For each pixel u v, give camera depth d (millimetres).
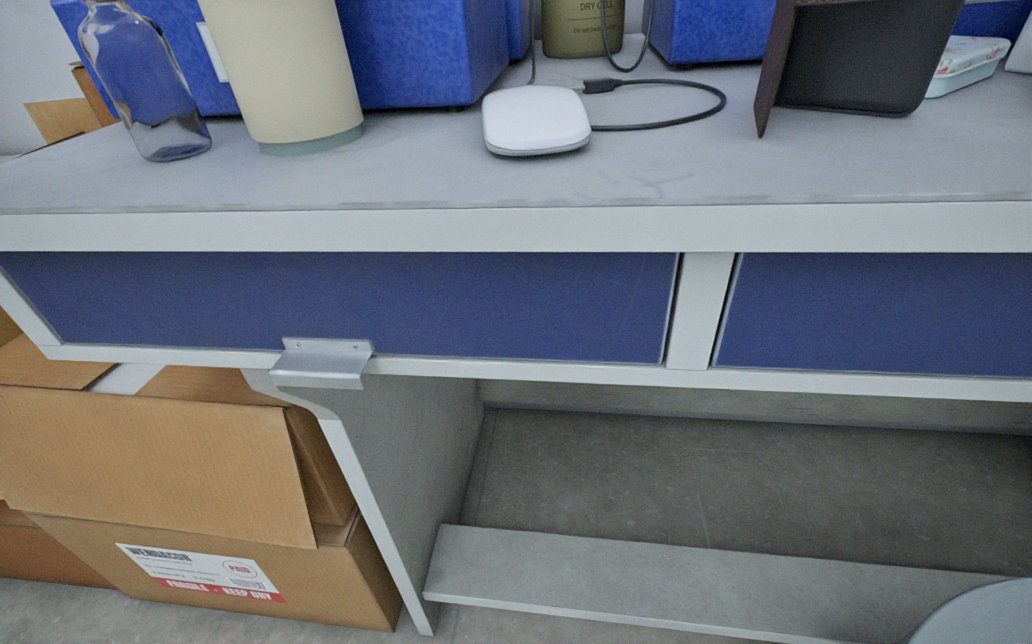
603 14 411
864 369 246
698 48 364
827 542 774
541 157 237
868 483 851
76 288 290
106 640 736
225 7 228
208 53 318
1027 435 906
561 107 239
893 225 181
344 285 260
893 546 761
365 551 607
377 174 234
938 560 739
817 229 186
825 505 824
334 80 261
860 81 245
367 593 632
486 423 1030
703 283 228
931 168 190
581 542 685
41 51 717
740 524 808
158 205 223
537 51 526
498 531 707
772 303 230
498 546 689
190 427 478
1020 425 847
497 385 970
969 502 809
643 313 244
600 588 633
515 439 989
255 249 230
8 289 298
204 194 230
